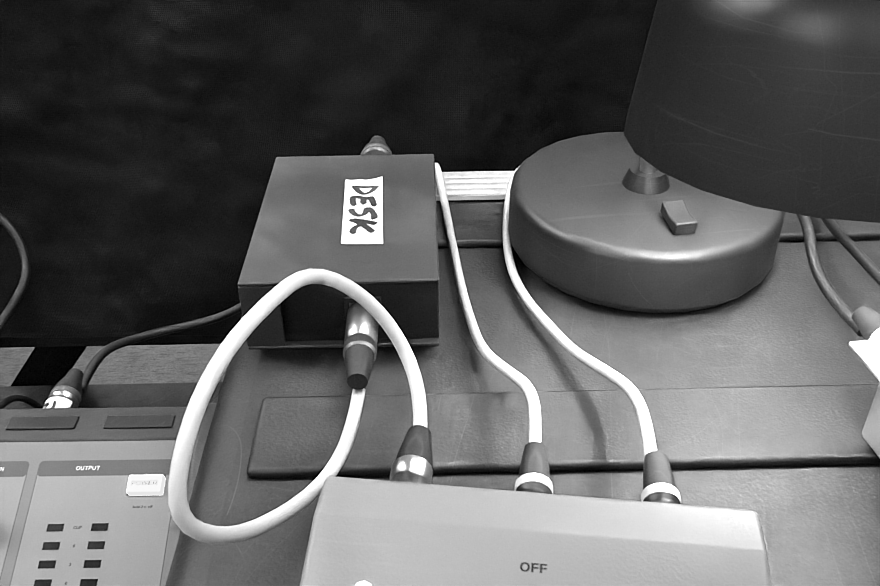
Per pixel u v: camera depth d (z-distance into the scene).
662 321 0.412
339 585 0.224
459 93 0.687
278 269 0.378
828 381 0.375
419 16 0.657
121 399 1.279
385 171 0.455
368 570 0.225
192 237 0.757
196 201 0.736
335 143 0.717
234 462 0.338
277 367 0.386
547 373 0.381
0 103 0.694
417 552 0.228
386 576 0.224
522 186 0.444
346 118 0.707
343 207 0.423
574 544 0.227
